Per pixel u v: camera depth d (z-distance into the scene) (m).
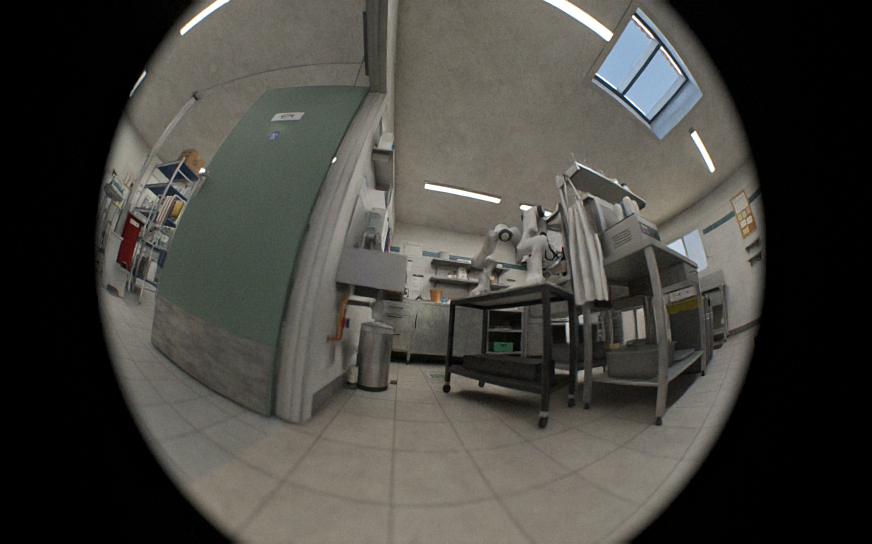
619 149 1.685
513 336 3.272
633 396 0.816
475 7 0.890
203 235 0.693
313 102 1.124
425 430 0.777
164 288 0.535
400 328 2.707
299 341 0.701
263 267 0.725
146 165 0.700
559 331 3.536
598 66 1.003
